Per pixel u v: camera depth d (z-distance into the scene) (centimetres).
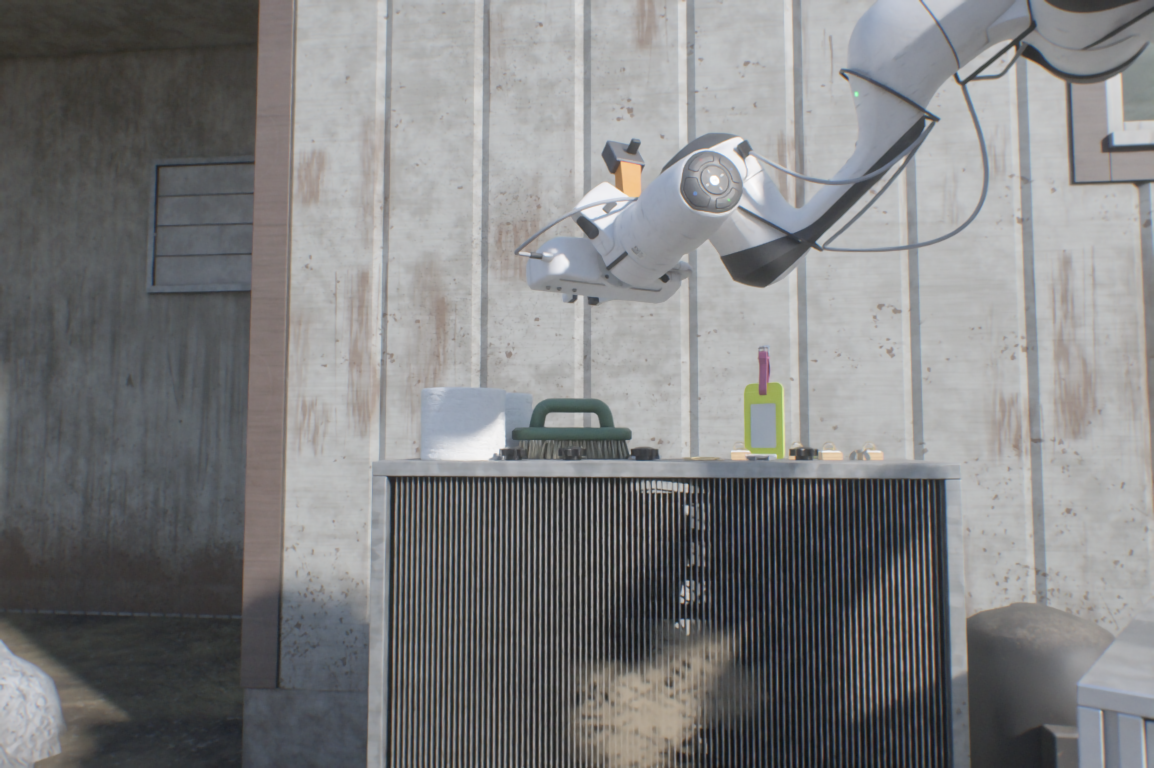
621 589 105.1
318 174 188.3
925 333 170.8
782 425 124.0
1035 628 112.6
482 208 184.2
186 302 372.4
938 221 172.1
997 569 166.0
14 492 375.4
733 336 175.2
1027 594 165.0
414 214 185.1
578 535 108.7
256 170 189.6
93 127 383.7
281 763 180.1
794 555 106.7
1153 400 165.4
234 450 364.9
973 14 79.8
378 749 106.2
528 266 102.2
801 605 106.0
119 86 383.7
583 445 119.7
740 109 178.4
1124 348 166.2
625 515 116.1
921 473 101.0
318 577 181.7
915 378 170.9
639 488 108.7
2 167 387.7
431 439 112.8
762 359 126.9
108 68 385.0
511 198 182.8
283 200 188.3
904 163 87.8
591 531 106.1
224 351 368.7
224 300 370.4
